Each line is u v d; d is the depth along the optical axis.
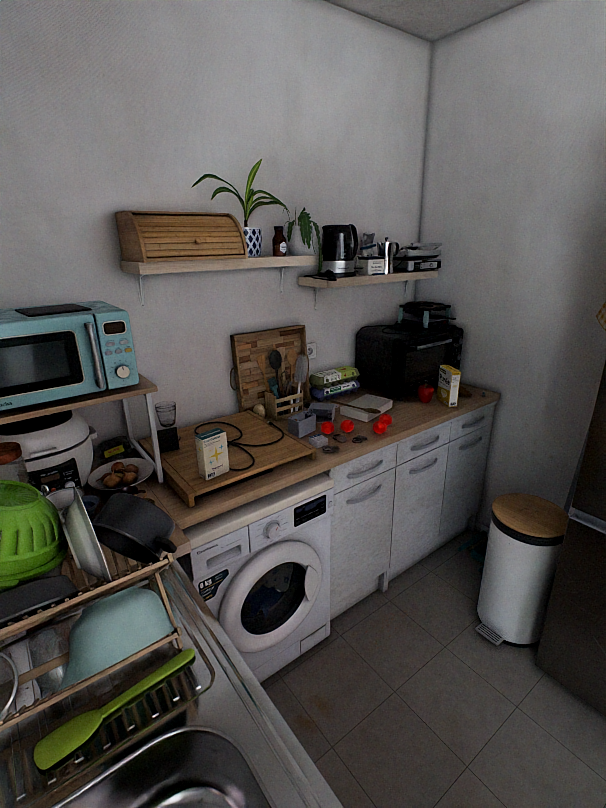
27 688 0.845
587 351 1.940
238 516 1.435
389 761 1.489
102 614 0.751
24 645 0.937
